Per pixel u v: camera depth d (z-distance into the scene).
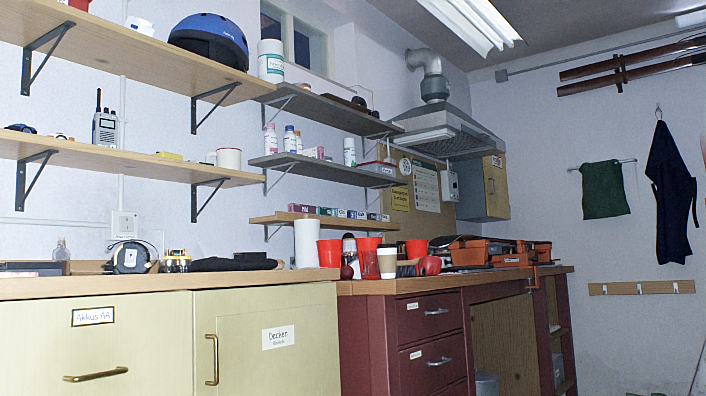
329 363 1.503
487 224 3.884
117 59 1.454
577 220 3.529
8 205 1.278
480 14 2.837
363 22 2.830
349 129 2.518
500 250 2.607
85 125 1.469
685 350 3.108
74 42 1.337
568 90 3.596
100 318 0.964
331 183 2.407
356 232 2.527
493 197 3.502
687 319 3.118
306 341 1.429
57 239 1.367
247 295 1.275
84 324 0.938
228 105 1.892
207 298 1.175
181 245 1.688
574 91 3.572
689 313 3.115
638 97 3.384
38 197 1.340
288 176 2.165
